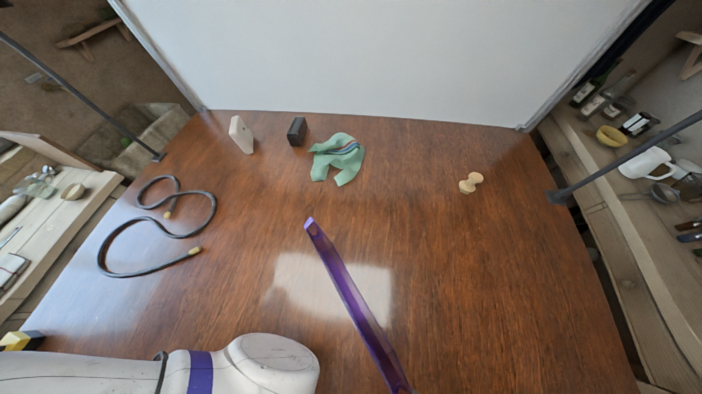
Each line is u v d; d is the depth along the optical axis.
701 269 0.428
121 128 0.641
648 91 0.762
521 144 0.733
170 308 0.464
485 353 0.383
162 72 1.336
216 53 0.720
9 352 0.109
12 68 0.649
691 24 0.587
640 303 0.479
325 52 0.664
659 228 0.510
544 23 0.466
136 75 1.172
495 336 0.398
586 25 0.439
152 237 0.585
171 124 1.057
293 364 0.237
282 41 0.651
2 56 0.625
